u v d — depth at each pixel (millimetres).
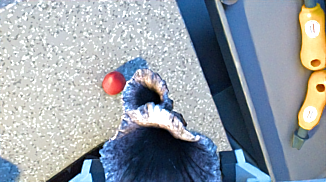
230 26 564
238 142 896
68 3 417
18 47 418
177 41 483
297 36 616
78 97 468
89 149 505
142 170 307
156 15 459
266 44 601
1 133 453
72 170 504
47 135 475
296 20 602
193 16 956
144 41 468
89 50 448
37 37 421
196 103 534
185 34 483
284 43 613
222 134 575
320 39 591
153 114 280
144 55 475
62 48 436
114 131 506
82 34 437
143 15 453
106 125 498
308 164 761
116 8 438
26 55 425
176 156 313
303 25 589
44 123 467
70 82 456
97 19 436
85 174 284
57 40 430
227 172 285
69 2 417
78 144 496
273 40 603
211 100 541
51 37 426
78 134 489
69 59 444
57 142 484
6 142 460
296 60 637
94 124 492
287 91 659
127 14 446
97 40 446
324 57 600
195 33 979
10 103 441
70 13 423
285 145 714
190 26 965
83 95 469
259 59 609
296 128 705
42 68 437
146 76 315
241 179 280
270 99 653
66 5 418
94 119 488
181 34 481
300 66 645
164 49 482
